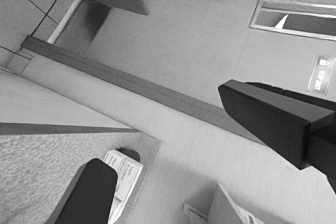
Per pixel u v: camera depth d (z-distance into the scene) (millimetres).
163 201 445
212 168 448
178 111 515
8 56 693
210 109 487
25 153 153
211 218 375
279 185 412
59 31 836
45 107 292
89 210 51
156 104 537
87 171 58
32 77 664
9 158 142
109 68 602
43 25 765
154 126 514
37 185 183
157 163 478
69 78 634
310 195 398
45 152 174
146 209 447
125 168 301
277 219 394
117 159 309
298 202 398
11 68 684
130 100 559
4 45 670
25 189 171
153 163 480
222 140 465
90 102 584
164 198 447
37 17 734
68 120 265
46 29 782
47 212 220
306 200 397
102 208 56
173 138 492
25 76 672
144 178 453
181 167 463
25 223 193
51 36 812
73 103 508
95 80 610
